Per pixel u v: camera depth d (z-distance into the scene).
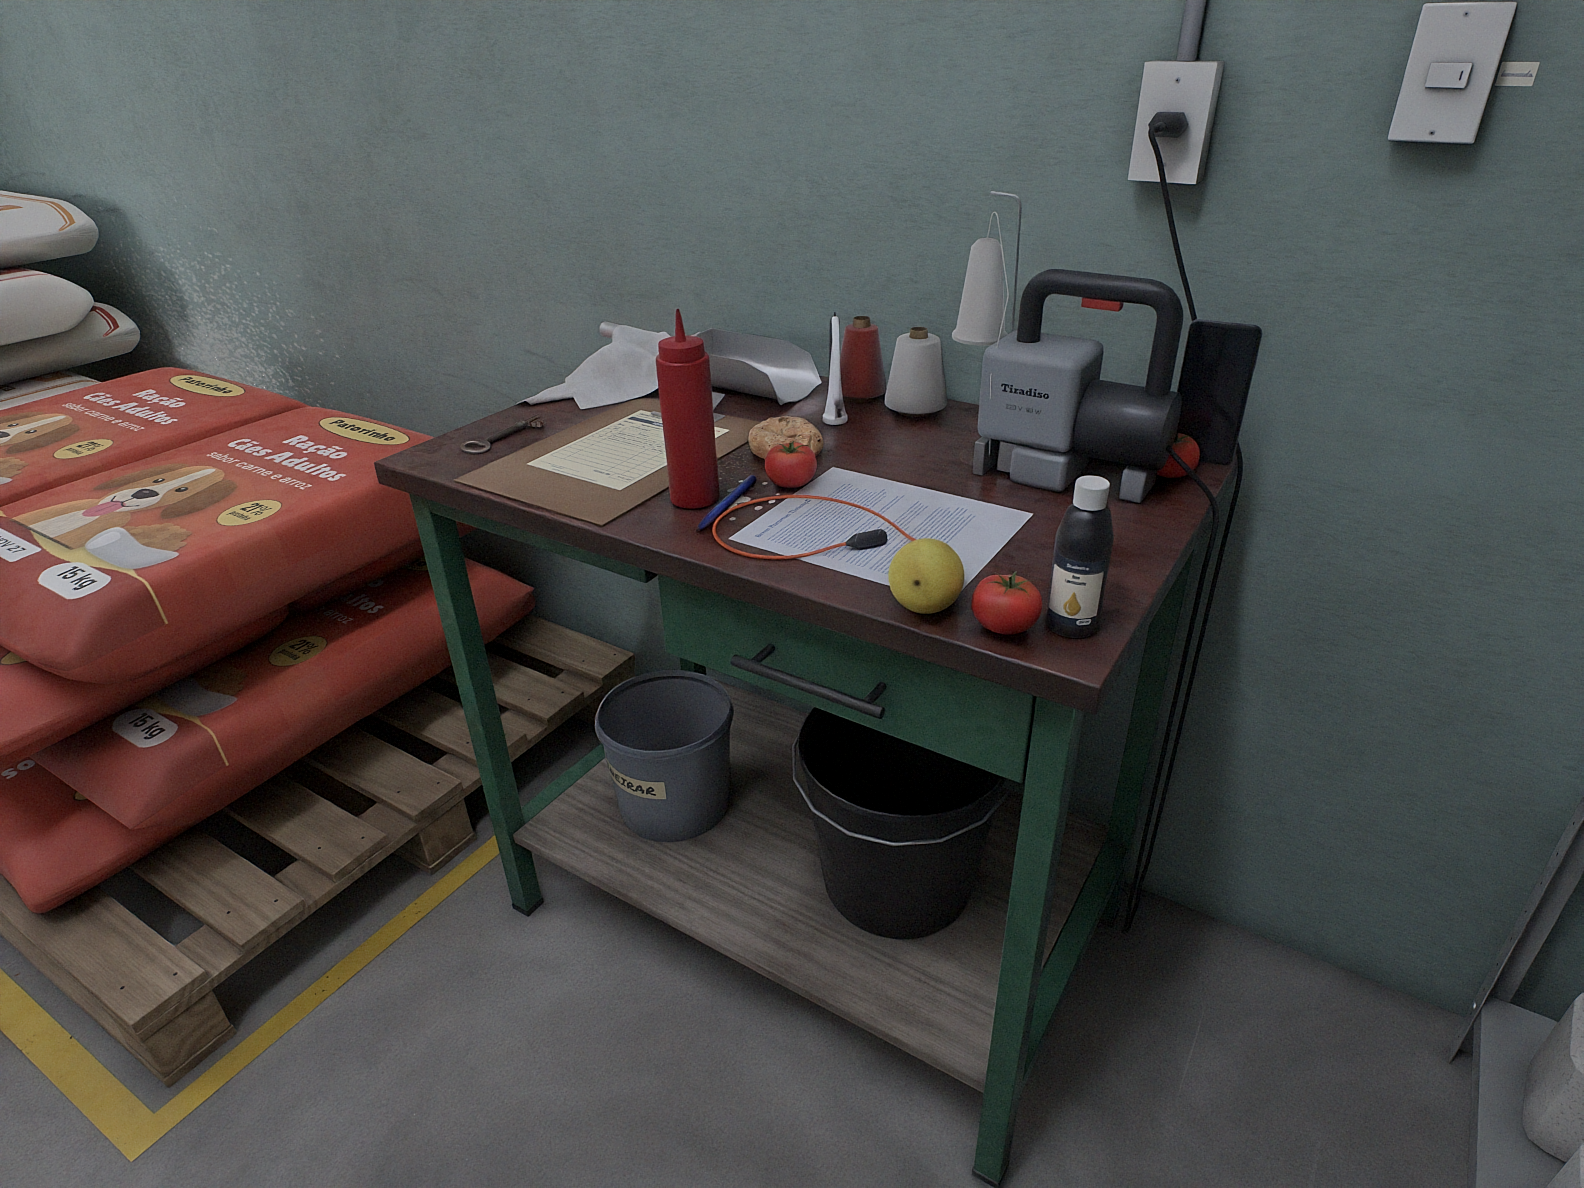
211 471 1.567
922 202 1.281
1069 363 0.995
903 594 0.834
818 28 1.251
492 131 1.621
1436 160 0.977
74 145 2.344
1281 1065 1.338
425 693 1.874
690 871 1.421
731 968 1.488
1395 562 1.169
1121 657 0.805
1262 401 1.167
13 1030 1.413
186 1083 1.340
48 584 1.262
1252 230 1.091
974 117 1.197
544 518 1.044
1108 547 0.779
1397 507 1.141
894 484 1.093
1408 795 1.292
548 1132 1.273
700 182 1.450
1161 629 1.258
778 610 0.916
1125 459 1.024
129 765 1.348
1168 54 1.058
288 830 1.561
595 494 1.077
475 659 1.328
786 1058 1.358
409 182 1.783
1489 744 1.206
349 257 1.975
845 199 1.338
